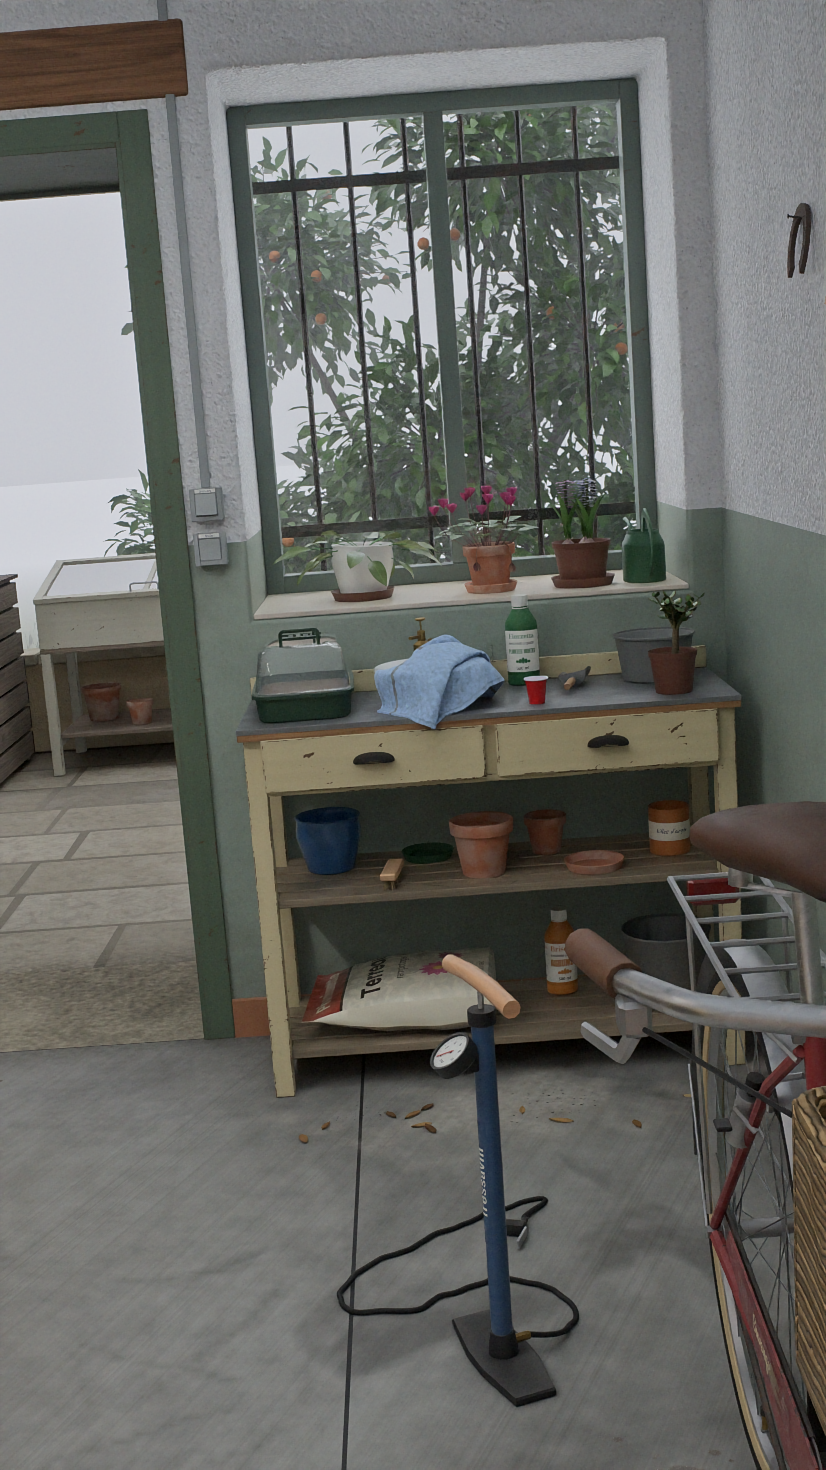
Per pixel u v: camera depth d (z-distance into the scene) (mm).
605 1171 3113
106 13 3503
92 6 3500
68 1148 3385
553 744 3403
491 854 3536
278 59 3526
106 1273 2862
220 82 3664
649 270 3984
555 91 3950
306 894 3530
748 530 3444
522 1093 3499
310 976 3923
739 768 3727
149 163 3553
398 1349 2563
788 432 3028
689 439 3689
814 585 2918
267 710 3440
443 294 4039
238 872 3872
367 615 3761
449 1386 2454
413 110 3955
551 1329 2588
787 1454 1719
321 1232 2956
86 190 4087
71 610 7065
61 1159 3334
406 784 3438
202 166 3566
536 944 3913
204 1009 3925
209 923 3883
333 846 3636
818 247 2720
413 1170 3176
